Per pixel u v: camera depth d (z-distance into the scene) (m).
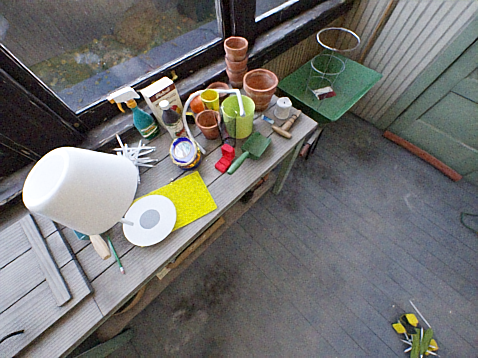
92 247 0.615
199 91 0.837
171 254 0.605
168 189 0.703
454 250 1.425
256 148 0.791
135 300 1.063
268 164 0.759
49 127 0.625
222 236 1.471
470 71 1.275
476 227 1.503
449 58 1.291
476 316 1.240
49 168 0.329
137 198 0.692
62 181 0.304
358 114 2.032
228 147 0.702
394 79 1.604
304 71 1.510
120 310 1.087
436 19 1.233
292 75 1.440
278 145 0.801
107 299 0.549
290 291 1.303
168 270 1.179
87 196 0.328
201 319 1.231
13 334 0.478
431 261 1.390
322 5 1.245
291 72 1.527
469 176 1.654
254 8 0.886
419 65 1.435
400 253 1.415
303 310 1.254
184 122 0.801
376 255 1.409
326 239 1.461
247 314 1.244
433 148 1.732
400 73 1.549
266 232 1.485
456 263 1.384
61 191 0.303
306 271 1.360
